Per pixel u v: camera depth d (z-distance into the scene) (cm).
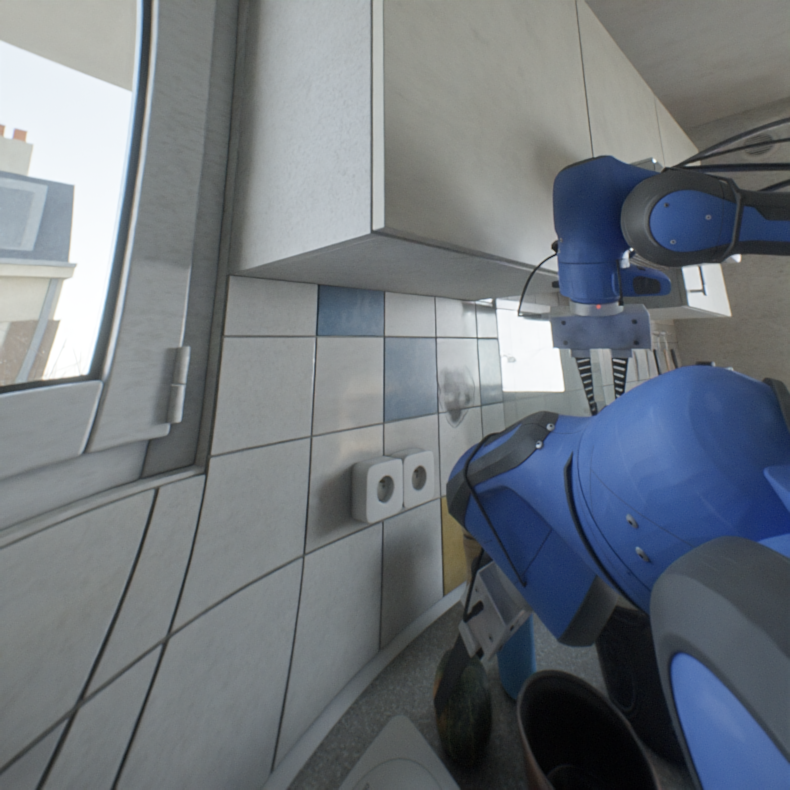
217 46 74.1
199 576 57.1
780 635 14.6
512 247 62.9
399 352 86.7
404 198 47.6
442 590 84.4
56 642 50.4
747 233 44.2
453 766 62.3
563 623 45.1
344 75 53.7
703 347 227.0
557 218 58.5
